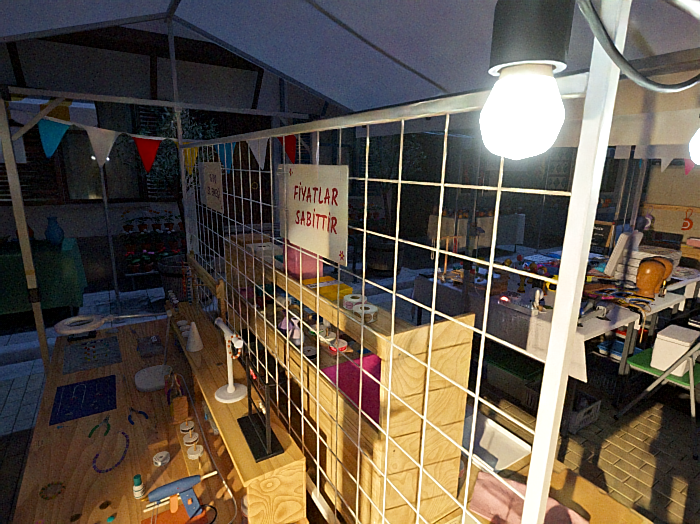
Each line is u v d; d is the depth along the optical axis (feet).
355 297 3.905
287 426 4.900
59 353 6.617
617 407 9.621
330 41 6.428
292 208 3.397
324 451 4.015
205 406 5.210
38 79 14.961
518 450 4.532
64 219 16.313
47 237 12.767
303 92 20.594
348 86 8.252
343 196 2.653
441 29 5.169
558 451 8.080
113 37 14.396
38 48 14.776
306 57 7.386
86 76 15.705
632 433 8.676
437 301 11.248
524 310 8.891
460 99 1.713
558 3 0.636
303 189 3.169
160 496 3.396
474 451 4.502
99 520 3.570
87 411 5.094
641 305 9.430
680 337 8.233
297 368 4.395
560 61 0.664
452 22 4.951
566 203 27.780
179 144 7.691
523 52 0.659
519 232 24.679
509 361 10.351
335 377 4.064
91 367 6.142
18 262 11.790
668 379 8.226
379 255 18.630
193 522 3.563
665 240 17.687
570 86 1.316
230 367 4.327
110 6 6.214
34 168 15.279
